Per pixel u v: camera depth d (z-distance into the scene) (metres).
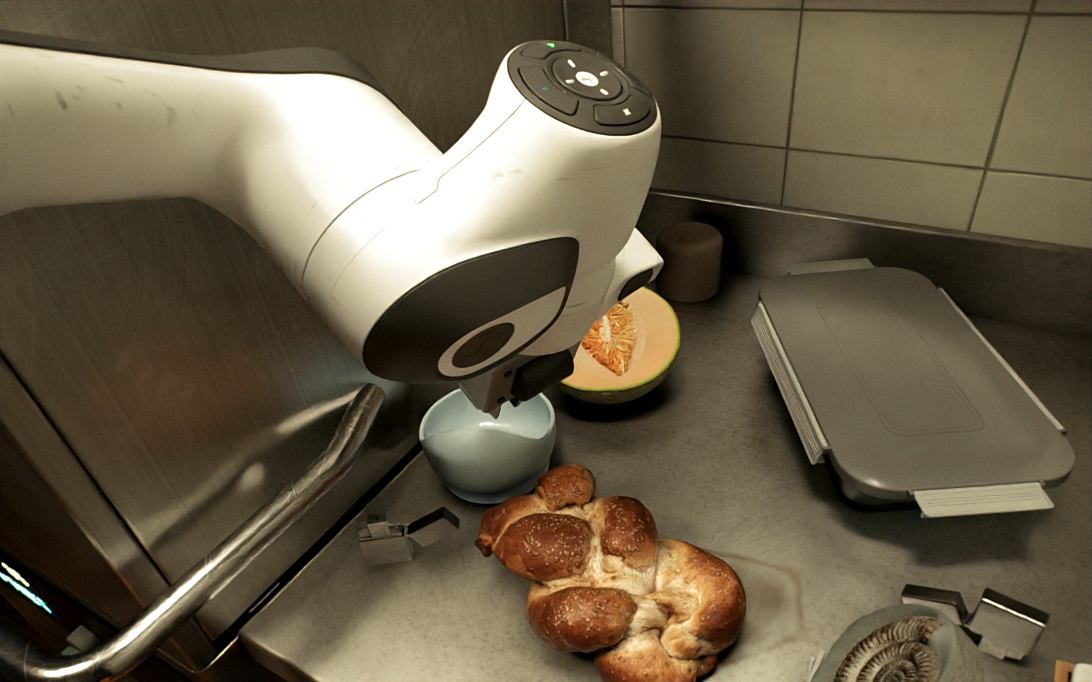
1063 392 0.712
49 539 0.533
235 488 0.545
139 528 0.484
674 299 0.905
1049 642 0.509
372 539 0.597
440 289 0.290
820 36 0.752
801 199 0.865
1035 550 0.570
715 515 0.628
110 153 0.268
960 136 0.741
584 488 0.590
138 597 0.498
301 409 0.583
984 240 0.772
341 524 0.674
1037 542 0.576
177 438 0.492
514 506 0.584
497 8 0.664
